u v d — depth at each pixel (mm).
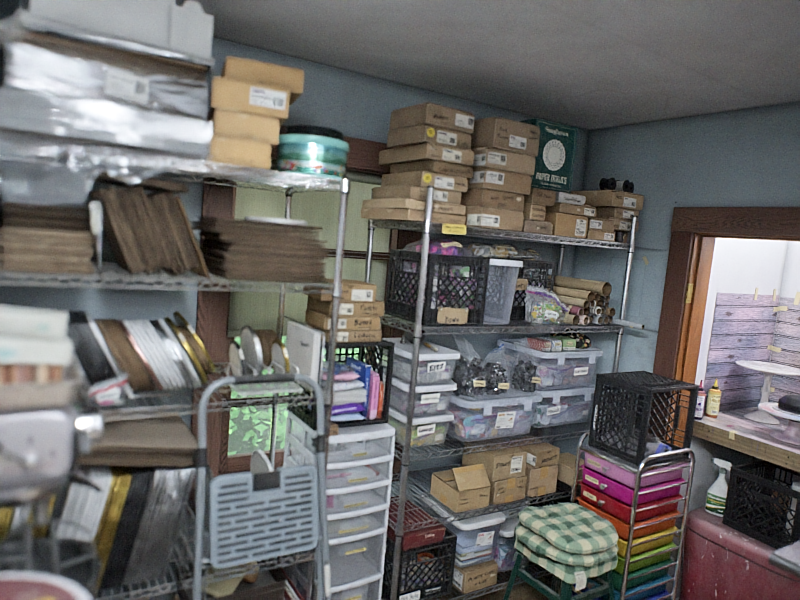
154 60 1614
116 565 1746
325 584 1928
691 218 2715
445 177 2265
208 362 2028
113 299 2133
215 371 2194
